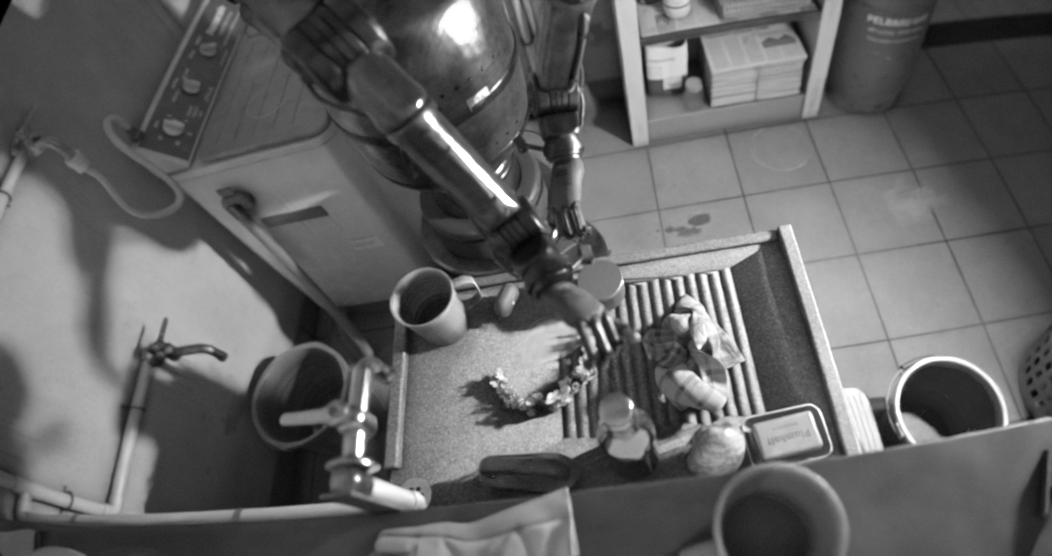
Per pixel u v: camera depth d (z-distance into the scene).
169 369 1.273
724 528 0.581
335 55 0.563
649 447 0.728
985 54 2.083
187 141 1.241
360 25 0.564
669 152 2.072
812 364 0.904
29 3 0.918
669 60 1.923
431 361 1.014
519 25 1.901
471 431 0.939
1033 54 2.051
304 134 1.187
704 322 0.916
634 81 1.839
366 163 1.354
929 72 2.077
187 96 1.287
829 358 0.882
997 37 2.120
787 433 0.826
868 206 1.832
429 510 0.639
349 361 1.853
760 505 0.586
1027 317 1.566
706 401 0.857
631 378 0.940
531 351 0.991
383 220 1.475
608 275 0.980
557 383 0.956
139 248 1.230
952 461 0.575
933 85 2.042
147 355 1.172
